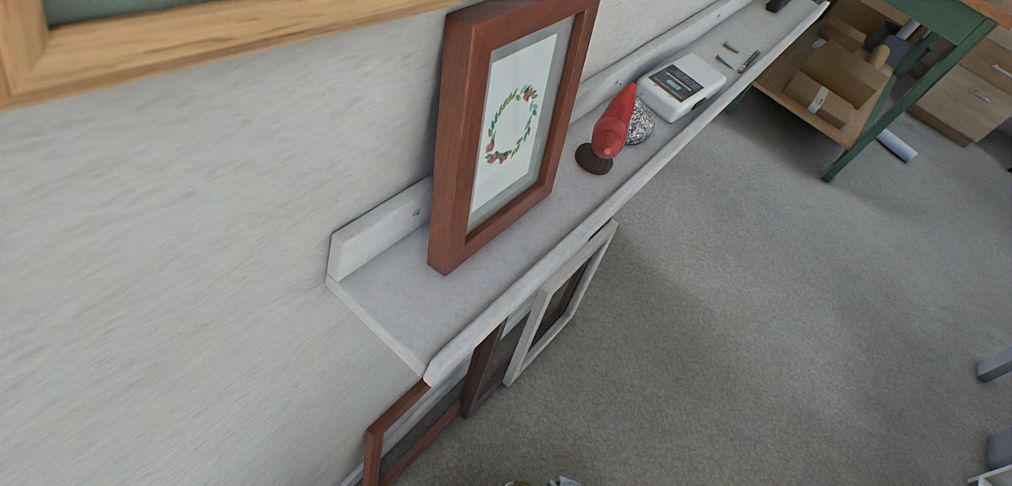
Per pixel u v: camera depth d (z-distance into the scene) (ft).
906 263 8.108
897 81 12.379
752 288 6.800
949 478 5.890
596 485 4.718
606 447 4.956
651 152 2.240
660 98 2.362
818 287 7.183
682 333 6.029
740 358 6.055
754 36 3.266
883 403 6.271
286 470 2.515
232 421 1.657
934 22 7.116
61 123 0.659
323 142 1.086
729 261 6.981
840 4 12.058
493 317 1.483
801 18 3.680
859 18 12.001
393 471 4.242
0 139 0.617
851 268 7.641
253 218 1.073
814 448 5.613
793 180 8.583
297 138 1.016
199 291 1.095
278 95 0.906
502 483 4.500
